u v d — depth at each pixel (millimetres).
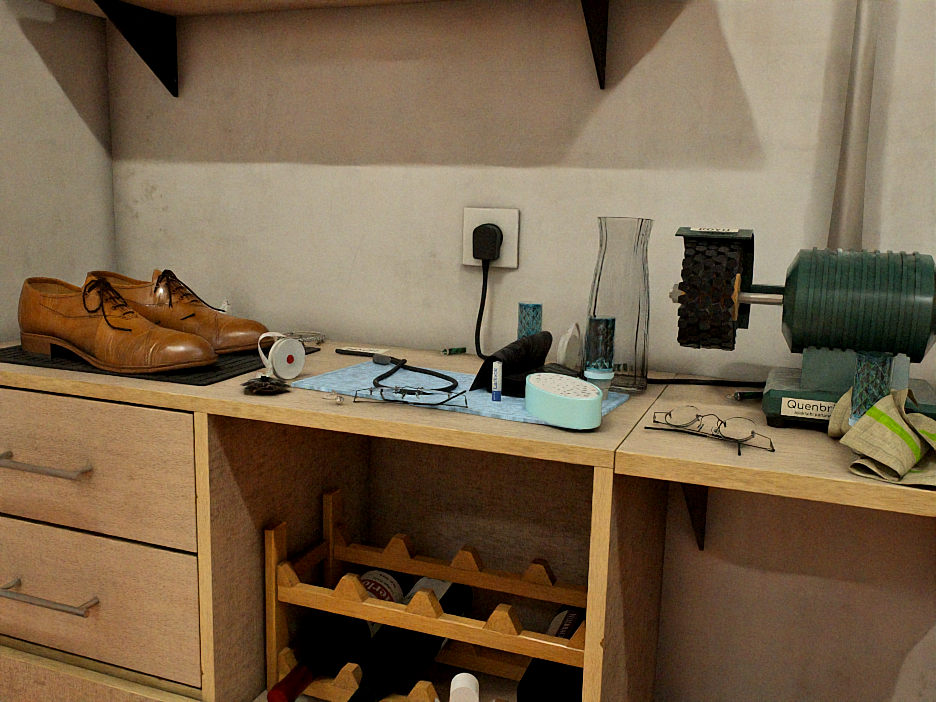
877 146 1043
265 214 1368
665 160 1135
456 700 953
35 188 1322
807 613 1156
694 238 1002
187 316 1212
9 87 1265
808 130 1068
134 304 1234
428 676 1170
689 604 1213
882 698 1138
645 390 1059
